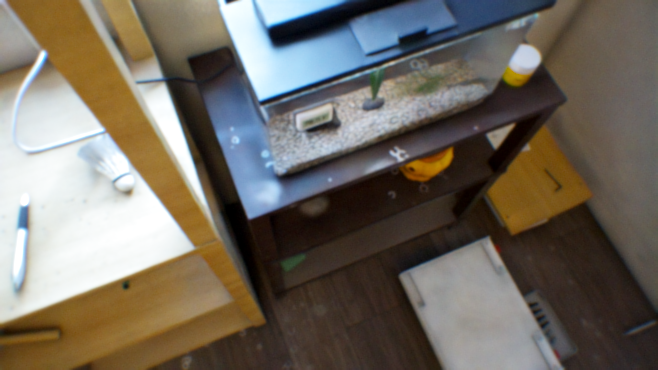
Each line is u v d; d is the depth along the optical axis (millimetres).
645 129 1330
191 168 751
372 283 1544
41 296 673
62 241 703
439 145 888
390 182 1197
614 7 1286
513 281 1556
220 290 1078
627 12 1255
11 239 702
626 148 1414
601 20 1340
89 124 776
